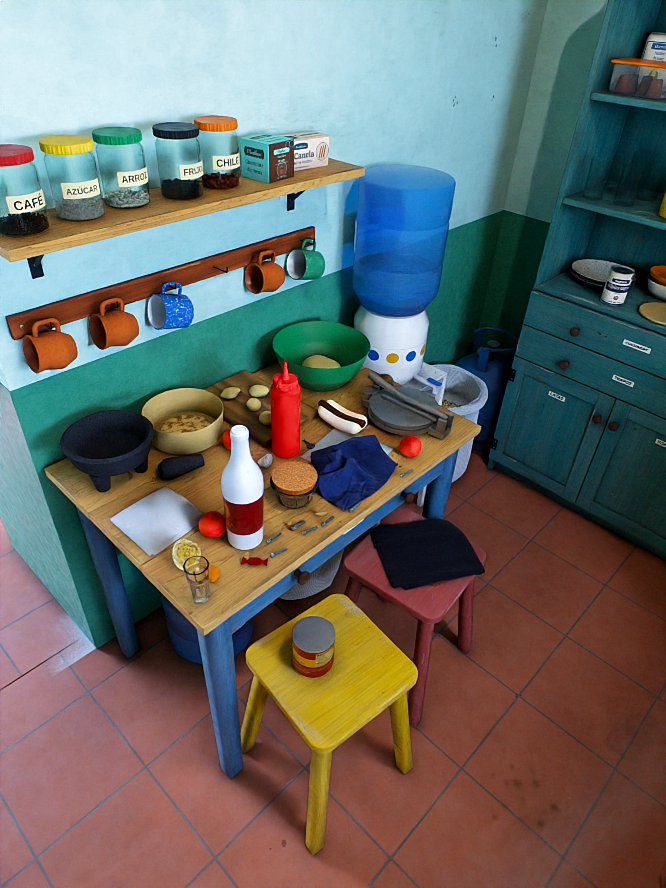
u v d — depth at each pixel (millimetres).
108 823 1514
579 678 1879
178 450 1474
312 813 1409
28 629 1941
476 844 1509
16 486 1694
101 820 1519
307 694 1323
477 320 2746
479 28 1863
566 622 2041
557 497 2502
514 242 2494
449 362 2736
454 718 1762
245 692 1801
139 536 1261
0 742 1659
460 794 1599
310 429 1596
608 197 1974
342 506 1358
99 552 1574
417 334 1883
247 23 1317
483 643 1964
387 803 1575
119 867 1442
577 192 2007
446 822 1545
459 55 1854
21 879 1415
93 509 1335
